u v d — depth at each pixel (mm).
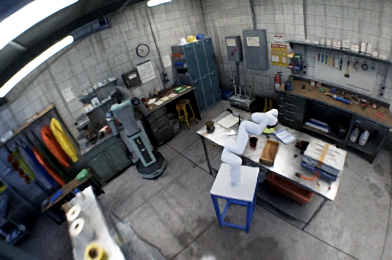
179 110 4056
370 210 1364
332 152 1255
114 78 2797
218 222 2006
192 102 3927
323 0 1673
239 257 1564
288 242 1542
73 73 2332
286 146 1664
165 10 3028
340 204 1653
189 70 3560
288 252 1443
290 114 2889
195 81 3785
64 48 2042
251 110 3992
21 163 1751
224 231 1884
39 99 2015
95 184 2556
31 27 890
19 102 1742
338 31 1811
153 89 3622
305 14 2073
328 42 1956
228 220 1999
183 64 3409
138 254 1042
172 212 2254
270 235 1688
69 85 2354
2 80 1065
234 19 3205
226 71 4356
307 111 2902
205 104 4266
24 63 1215
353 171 1949
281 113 3042
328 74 2386
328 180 1194
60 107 2354
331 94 2310
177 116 4361
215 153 3074
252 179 1444
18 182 1956
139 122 3011
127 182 2883
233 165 1281
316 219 1640
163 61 3522
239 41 3435
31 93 1872
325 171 1235
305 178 1290
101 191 2677
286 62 2951
